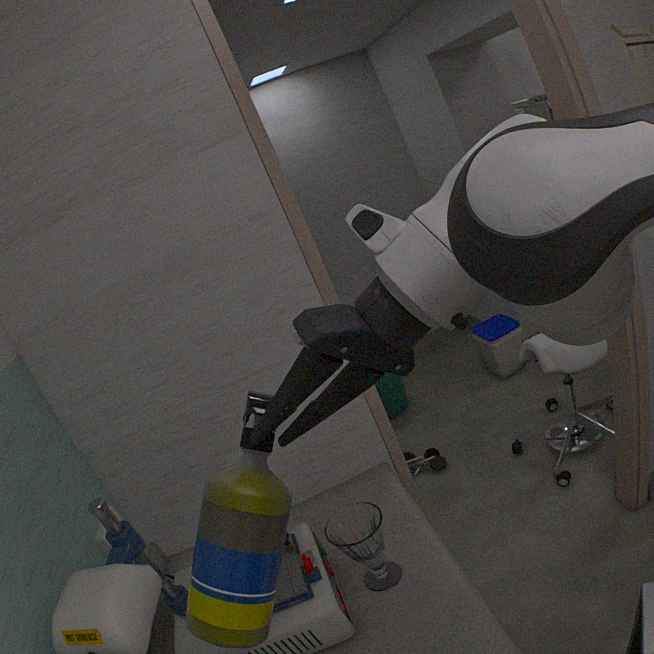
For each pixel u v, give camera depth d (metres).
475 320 3.298
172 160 0.838
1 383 0.730
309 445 1.042
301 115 2.833
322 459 1.058
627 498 1.461
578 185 0.191
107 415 0.922
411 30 2.182
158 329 0.908
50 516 0.683
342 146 2.939
